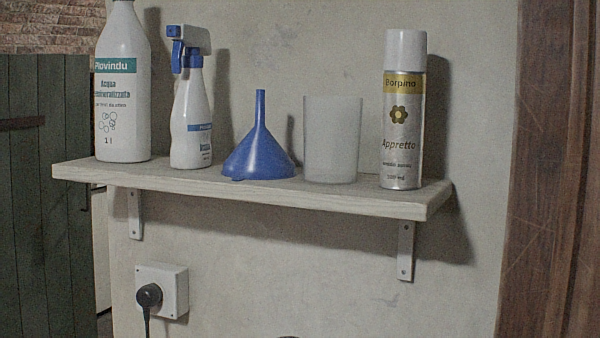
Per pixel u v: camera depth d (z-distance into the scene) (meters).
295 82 0.994
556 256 0.332
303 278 1.033
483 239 0.907
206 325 1.120
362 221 0.980
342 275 1.005
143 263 1.126
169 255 1.131
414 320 0.966
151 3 1.078
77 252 2.582
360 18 0.938
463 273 0.926
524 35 0.327
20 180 2.298
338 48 0.959
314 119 0.990
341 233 0.997
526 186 0.338
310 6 0.966
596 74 0.313
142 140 0.995
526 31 0.327
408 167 0.818
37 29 3.936
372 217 0.973
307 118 0.994
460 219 0.918
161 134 1.104
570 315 0.335
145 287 1.073
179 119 0.931
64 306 2.540
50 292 2.469
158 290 1.084
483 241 0.908
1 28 3.654
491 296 0.912
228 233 1.077
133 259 1.166
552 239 0.335
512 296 0.348
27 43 3.902
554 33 0.321
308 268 1.027
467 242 0.918
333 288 1.014
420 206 0.750
